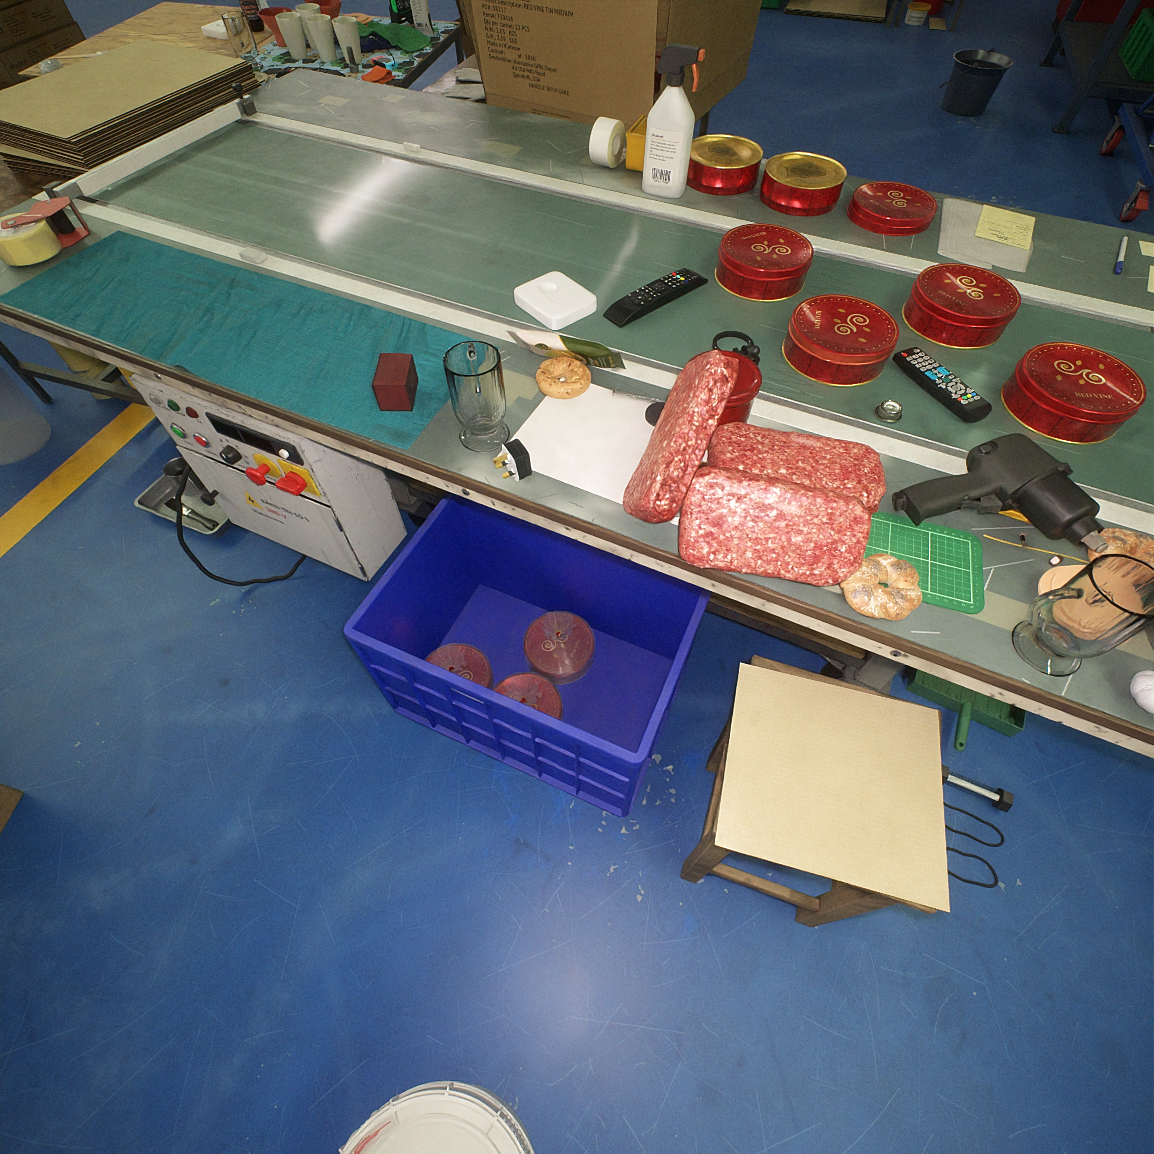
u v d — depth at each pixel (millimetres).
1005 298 1032
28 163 1609
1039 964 1178
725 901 1238
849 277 1173
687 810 1338
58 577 1683
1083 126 3401
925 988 1156
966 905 1234
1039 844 1299
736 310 1111
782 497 705
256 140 1519
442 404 956
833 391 984
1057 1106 1060
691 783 1370
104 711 1464
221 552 1732
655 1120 1049
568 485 861
